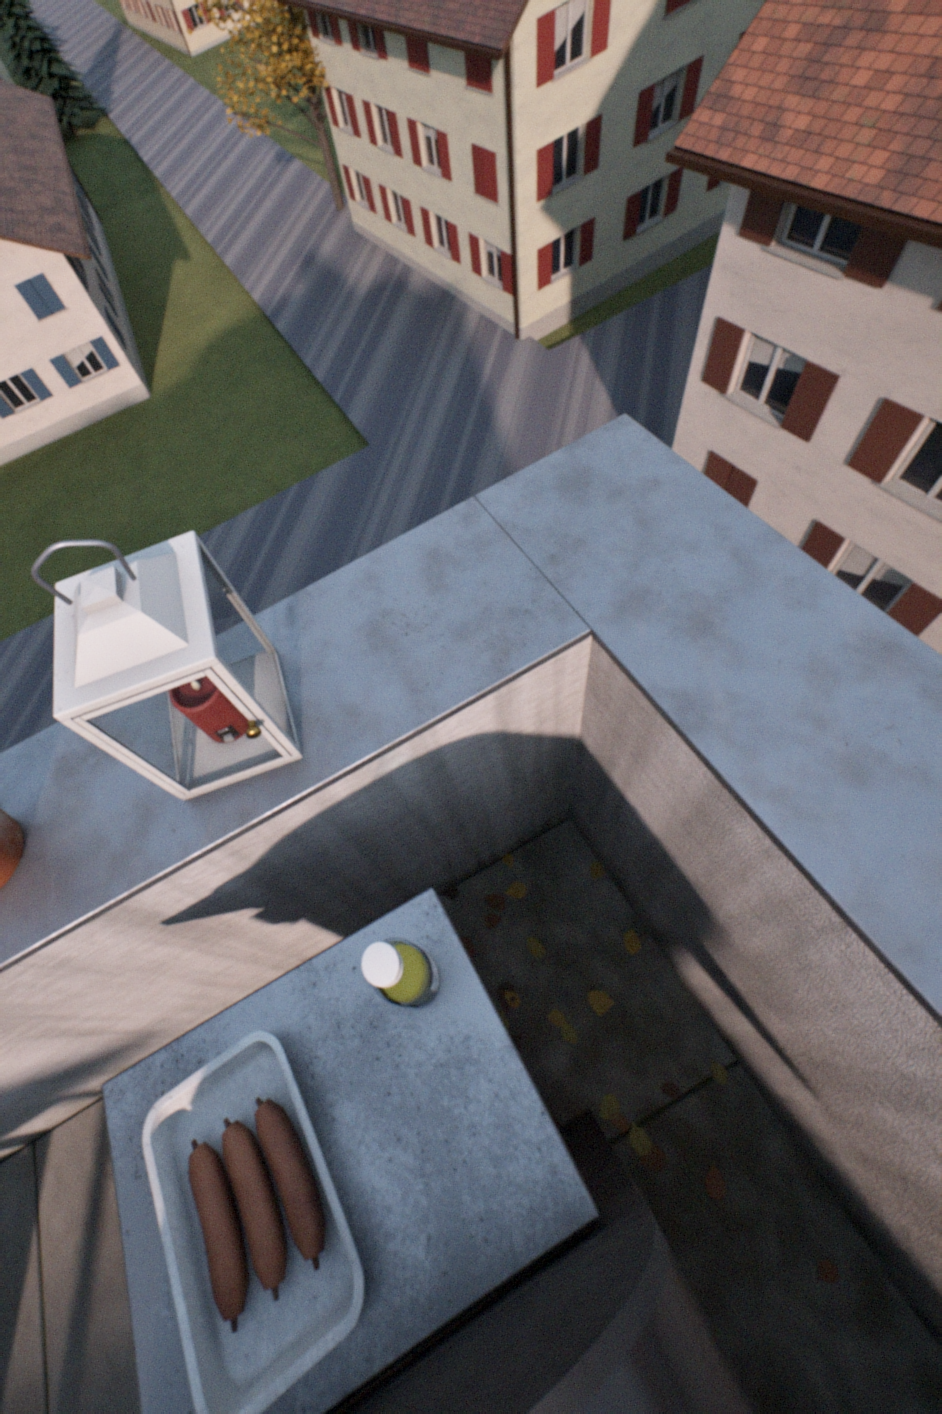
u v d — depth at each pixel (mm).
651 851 1067
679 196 20147
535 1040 1331
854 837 581
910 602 11081
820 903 638
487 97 16240
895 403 9495
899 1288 1059
